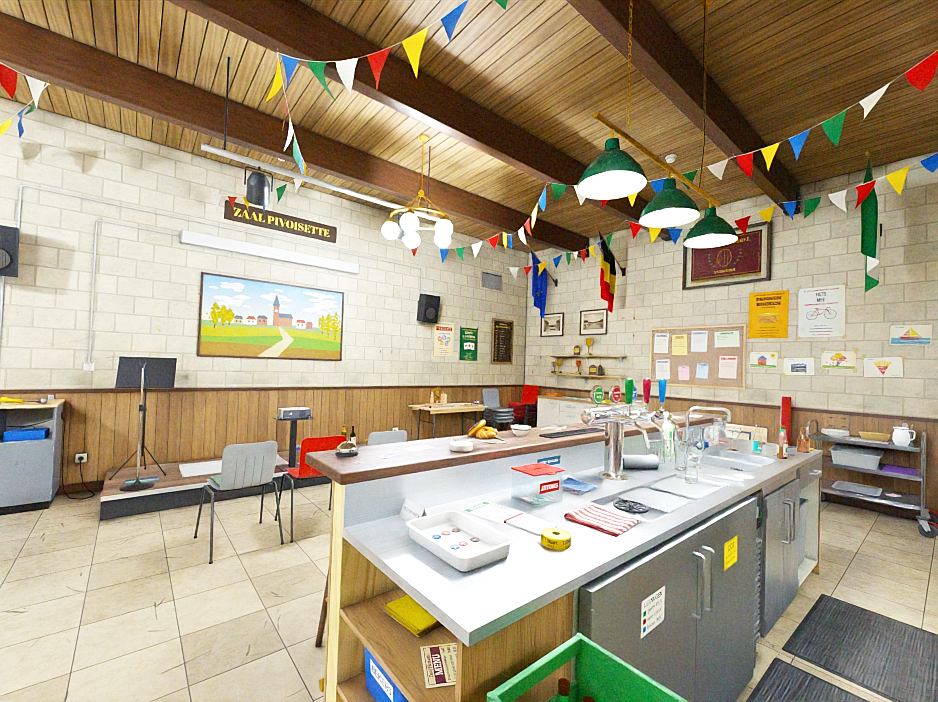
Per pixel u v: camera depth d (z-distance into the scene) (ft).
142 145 14.612
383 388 20.728
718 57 9.918
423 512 4.481
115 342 14.181
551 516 4.828
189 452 15.544
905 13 8.543
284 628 7.105
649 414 6.253
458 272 23.851
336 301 19.166
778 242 16.911
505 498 5.422
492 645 2.922
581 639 3.192
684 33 9.244
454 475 5.230
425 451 5.418
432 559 3.673
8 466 11.453
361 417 20.012
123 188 14.290
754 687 6.134
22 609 7.376
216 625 7.122
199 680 5.907
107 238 14.029
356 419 19.847
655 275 20.858
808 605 8.372
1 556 9.224
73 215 13.487
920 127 12.397
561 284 25.437
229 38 9.851
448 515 4.460
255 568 9.082
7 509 11.556
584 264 24.193
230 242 16.076
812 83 10.689
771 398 16.887
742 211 17.969
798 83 10.703
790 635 7.389
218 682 5.883
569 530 4.432
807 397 15.990
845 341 15.207
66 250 13.390
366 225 20.141
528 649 3.168
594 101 11.707
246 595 8.045
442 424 23.155
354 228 19.745
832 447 14.497
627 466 7.168
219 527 11.180
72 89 10.231
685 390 19.512
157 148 14.884
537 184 17.183
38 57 9.649
